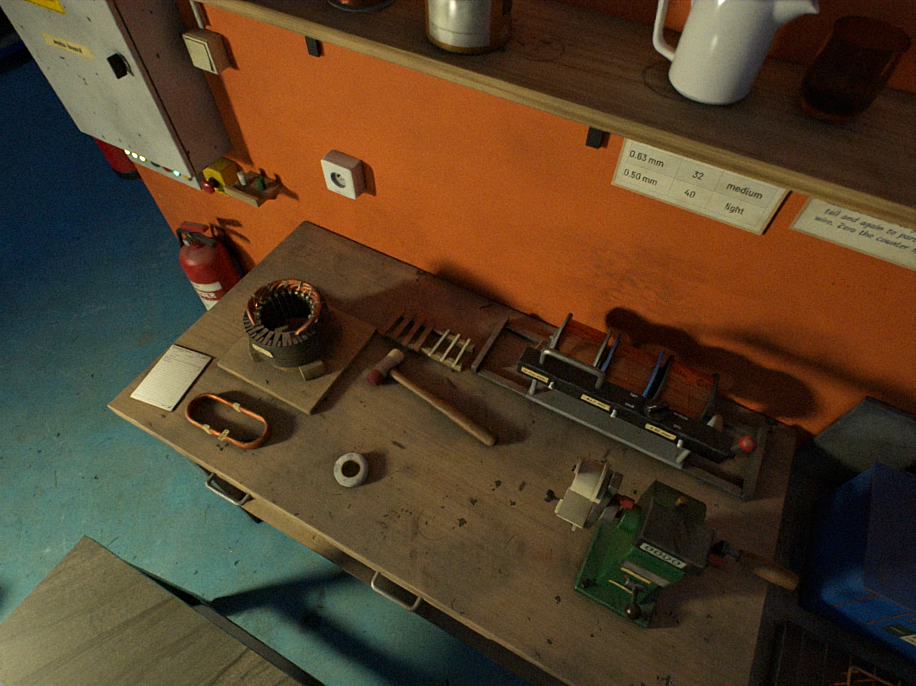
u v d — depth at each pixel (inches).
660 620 37.09
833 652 40.20
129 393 46.05
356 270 54.90
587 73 25.59
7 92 130.38
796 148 22.60
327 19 27.92
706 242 36.92
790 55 26.75
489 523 40.57
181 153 50.49
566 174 38.35
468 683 63.34
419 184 46.37
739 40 21.79
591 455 43.97
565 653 35.78
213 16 43.52
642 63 26.28
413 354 49.18
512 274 49.18
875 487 39.02
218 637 41.23
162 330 91.24
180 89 47.76
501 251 47.62
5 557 69.91
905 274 31.97
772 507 41.90
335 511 40.76
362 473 41.92
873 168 21.96
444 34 25.68
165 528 72.55
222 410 45.37
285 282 45.54
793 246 34.08
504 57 26.22
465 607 37.21
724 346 43.15
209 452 43.19
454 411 44.86
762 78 25.80
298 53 42.08
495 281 51.12
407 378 46.61
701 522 30.28
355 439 44.19
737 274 37.60
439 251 51.87
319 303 44.25
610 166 36.18
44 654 40.29
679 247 38.28
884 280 32.85
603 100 24.28
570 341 42.31
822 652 40.24
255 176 56.58
